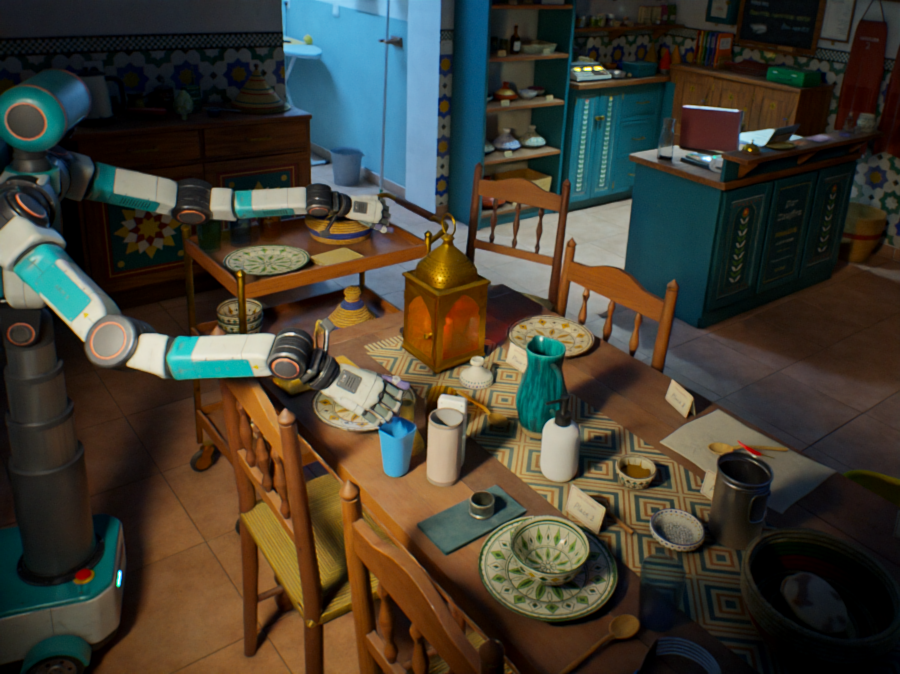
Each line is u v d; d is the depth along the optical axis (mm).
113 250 3684
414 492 1590
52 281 1519
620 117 5629
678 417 1902
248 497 1936
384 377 1562
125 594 2254
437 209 5316
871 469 3032
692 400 1900
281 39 4315
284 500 1660
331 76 6188
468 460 1695
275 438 1564
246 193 2173
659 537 1475
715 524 1510
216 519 2559
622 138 5716
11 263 1538
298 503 1558
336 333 2179
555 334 2234
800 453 1802
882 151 5058
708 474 1637
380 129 5766
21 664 1963
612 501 1601
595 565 1415
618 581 1408
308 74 6474
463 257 1993
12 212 1547
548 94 5433
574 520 1542
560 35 5254
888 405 3474
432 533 1477
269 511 1950
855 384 3624
